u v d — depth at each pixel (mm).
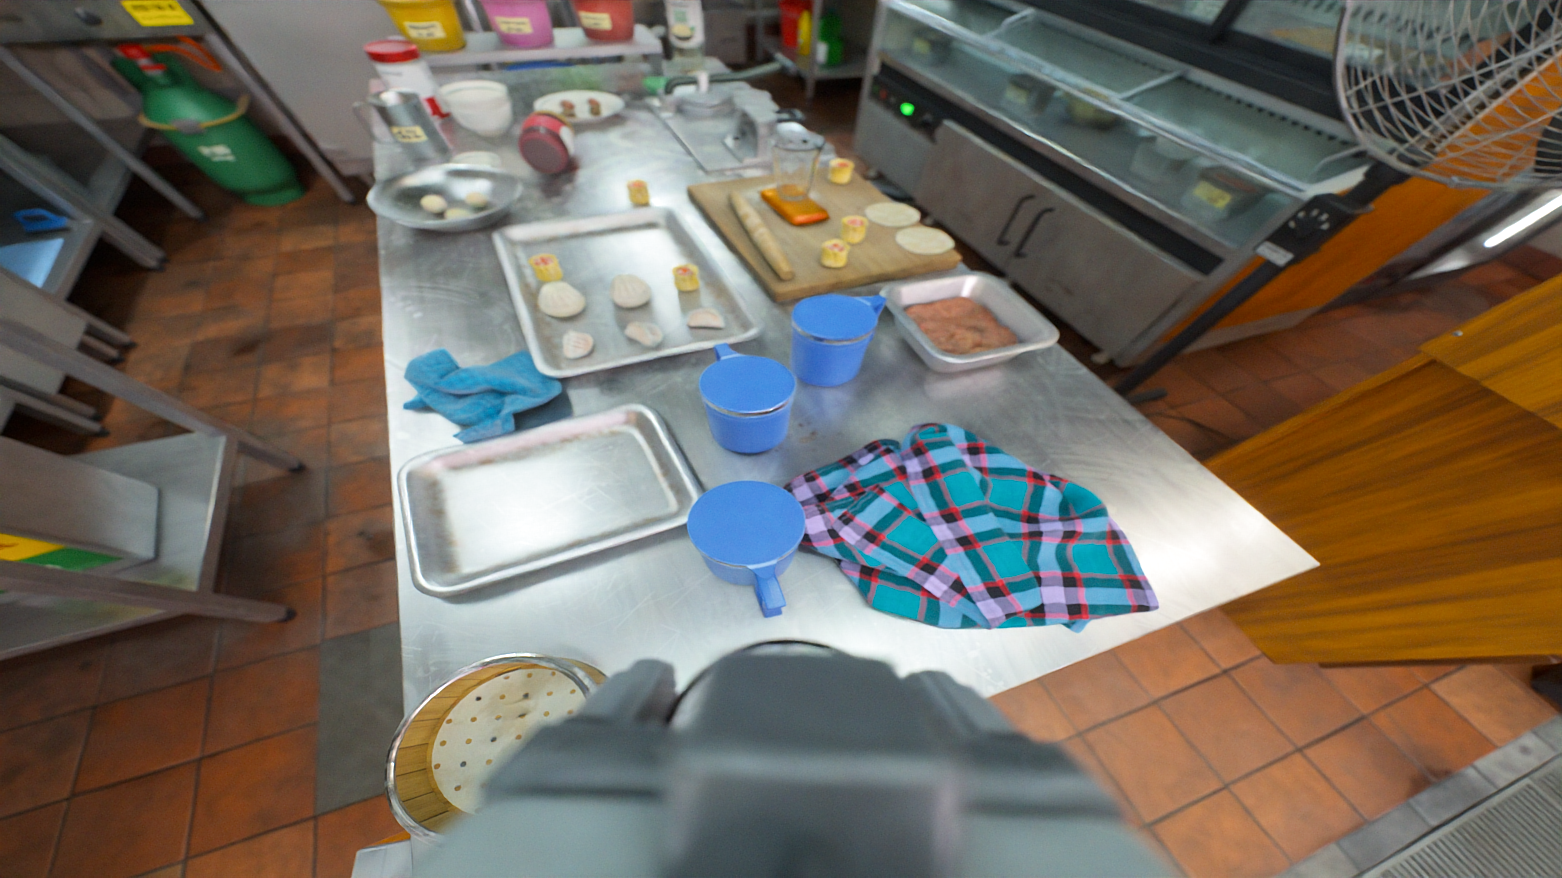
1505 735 1109
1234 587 459
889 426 560
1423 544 855
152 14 1558
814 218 758
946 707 119
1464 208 1363
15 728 1018
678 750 55
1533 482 719
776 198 772
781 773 53
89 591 804
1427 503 830
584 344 597
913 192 2254
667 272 716
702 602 433
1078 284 1669
